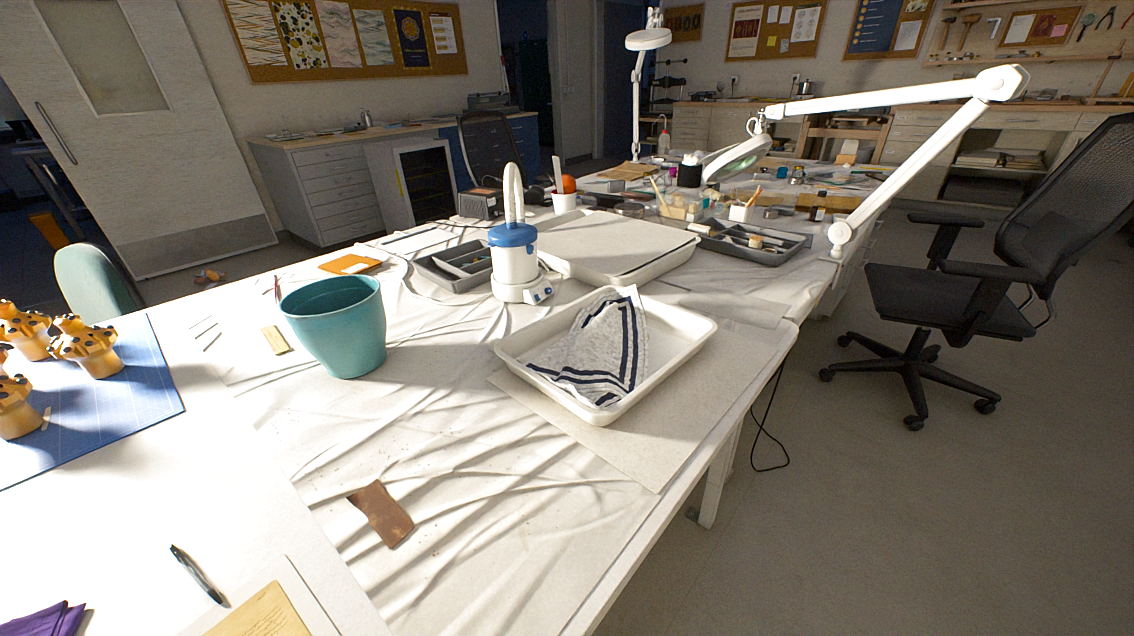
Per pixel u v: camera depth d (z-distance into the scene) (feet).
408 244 4.929
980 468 4.815
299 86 11.990
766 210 5.205
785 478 4.810
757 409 5.785
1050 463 4.833
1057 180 4.886
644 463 2.065
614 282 3.518
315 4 11.637
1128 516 4.251
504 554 1.708
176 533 1.855
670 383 2.579
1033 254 4.873
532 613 1.517
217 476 2.118
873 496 4.565
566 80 19.562
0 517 1.964
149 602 1.609
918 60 13.066
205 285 10.246
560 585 1.596
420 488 1.998
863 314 7.807
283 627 1.509
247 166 11.682
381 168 10.321
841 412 5.669
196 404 2.610
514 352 2.814
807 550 4.093
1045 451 4.980
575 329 3.102
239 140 11.373
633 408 2.403
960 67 12.548
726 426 2.265
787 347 2.870
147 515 1.940
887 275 5.756
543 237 4.379
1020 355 6.564
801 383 6.213
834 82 14.644
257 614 1.551
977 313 4.494
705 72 17.252
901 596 3.710
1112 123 4.438
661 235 4.263
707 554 4.100
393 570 1.670
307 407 2.539
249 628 1.511
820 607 3.662
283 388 2.706
